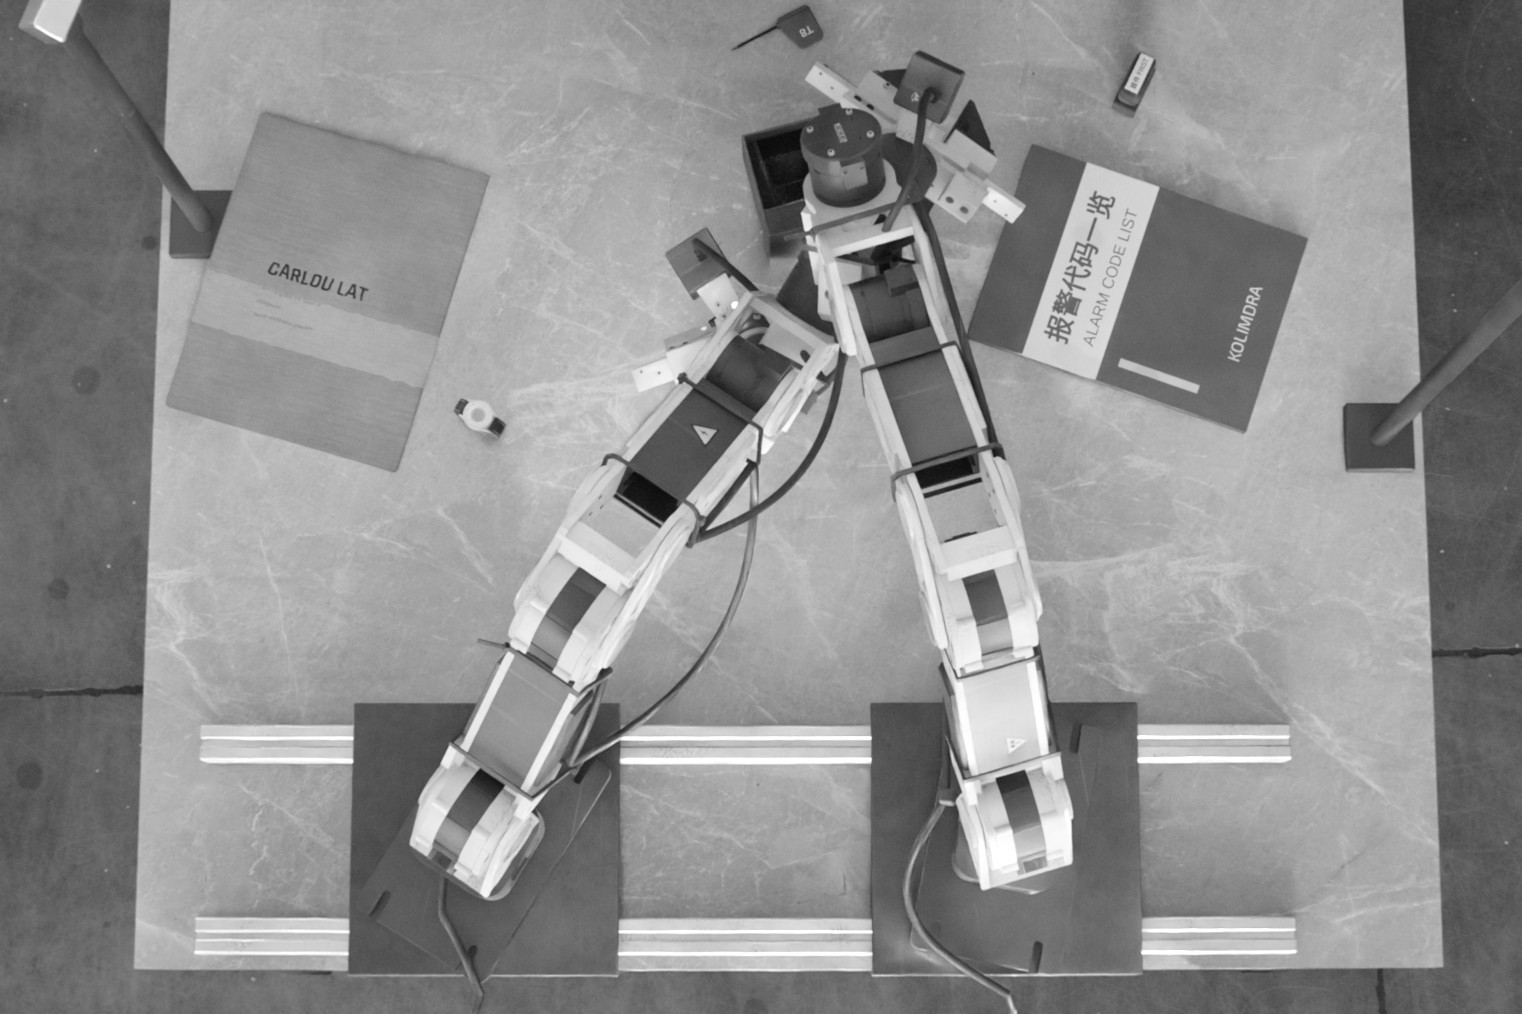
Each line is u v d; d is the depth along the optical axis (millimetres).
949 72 2155
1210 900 2383
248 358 2464
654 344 2468
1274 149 2497
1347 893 2383
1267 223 2486
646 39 2517
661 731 2379
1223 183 2492
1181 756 2374
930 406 2053
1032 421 2455
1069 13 2520
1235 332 2458
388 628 2426
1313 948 2375
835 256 2104
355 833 2359
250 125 2505
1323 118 2502
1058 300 2463
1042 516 2441
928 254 2093
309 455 2452
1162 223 2475
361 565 2435
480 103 2507
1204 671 2417
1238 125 2501
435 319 2469
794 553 2436
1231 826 2393
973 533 2069
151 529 2441
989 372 2463
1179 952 2346
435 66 2513
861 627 2424
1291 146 2498
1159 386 2450
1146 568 2432
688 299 2475
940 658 2419
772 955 2376
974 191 2221
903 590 2430
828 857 2390
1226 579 2430
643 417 2457
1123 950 2340
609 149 2499
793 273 2235
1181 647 2420
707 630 2424
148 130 2220
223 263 2468
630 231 2486
